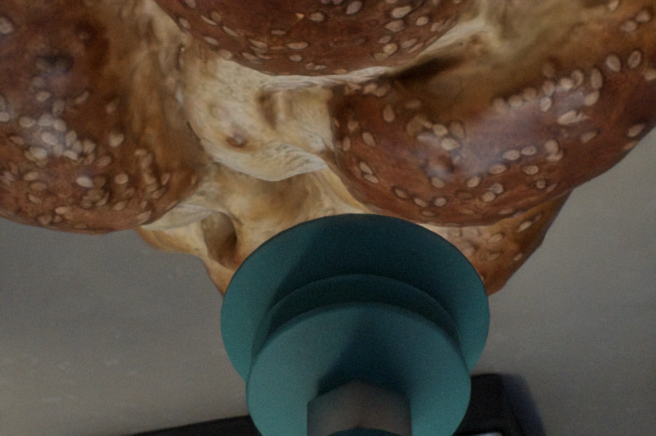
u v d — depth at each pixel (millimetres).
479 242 361
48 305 473
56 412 522
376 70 300
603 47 291
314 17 268
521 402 532
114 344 492
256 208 348
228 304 234
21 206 315
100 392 513
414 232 228
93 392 513
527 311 489
